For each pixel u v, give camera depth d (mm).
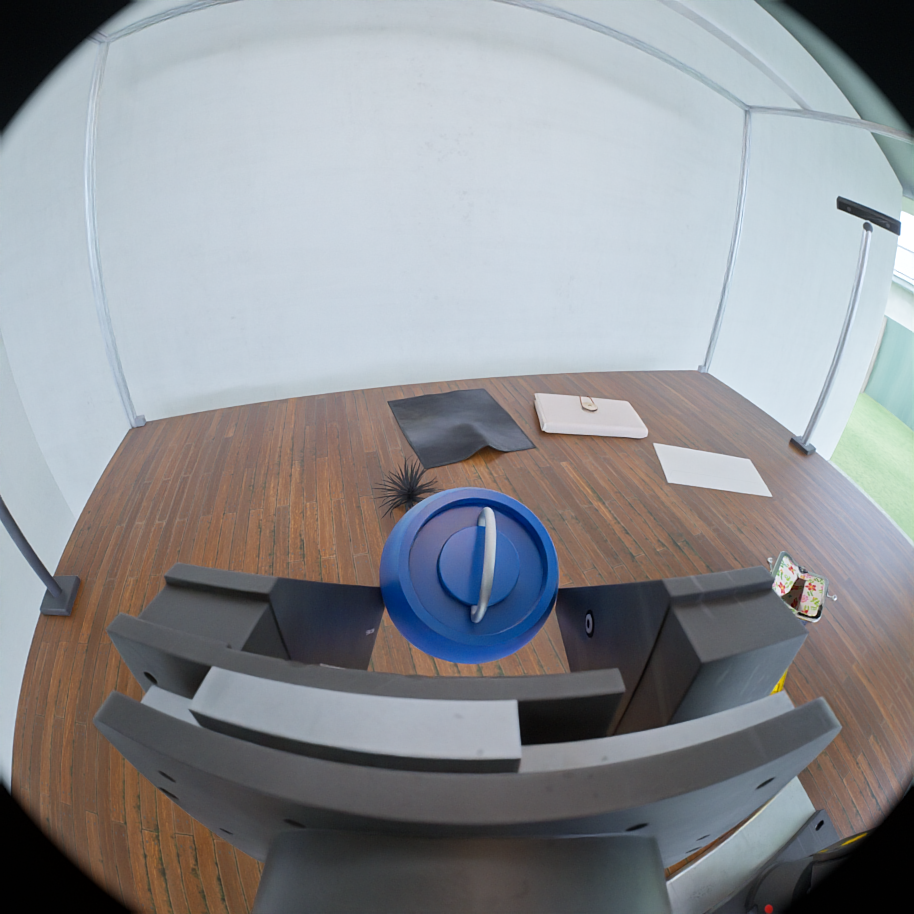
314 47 468
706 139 775
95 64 194
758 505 542
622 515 520
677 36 541
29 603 550
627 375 937
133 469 536
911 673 222
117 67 293
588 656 101
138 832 139
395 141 661
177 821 167
